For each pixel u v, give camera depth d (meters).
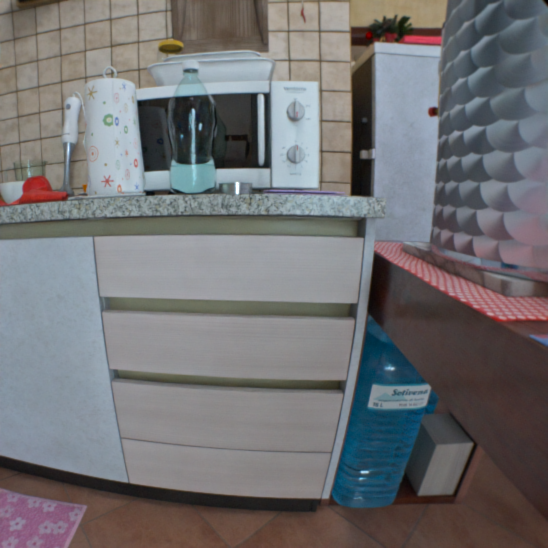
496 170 0.322
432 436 0.782
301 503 0.825
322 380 0.680
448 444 0.746
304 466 0.699
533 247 0.299
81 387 0.722
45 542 0.733
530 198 0.294
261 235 0.569
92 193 0.627
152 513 0.851
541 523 0.711
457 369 0.310
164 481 0.773
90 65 1.044
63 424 0.768
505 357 0.239
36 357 0.719
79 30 1.010
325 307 0.635
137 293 0.634
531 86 0.277
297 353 0.621
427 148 1.043
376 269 0.583
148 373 0.736
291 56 0.950
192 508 0.870
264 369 0.641
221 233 0.624
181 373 0.670
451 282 0.375
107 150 0.592
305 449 0.685
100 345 0.680
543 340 0.207
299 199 0.523
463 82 0.349
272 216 0.576
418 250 0.532
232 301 0.659
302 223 0.597
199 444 0.719
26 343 0.712
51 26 1.016
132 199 0.563
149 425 0.724
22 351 0.721
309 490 0.720
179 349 0.655
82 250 0.625
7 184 0.873
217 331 0.632
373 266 0.599
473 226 0.362
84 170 1.160
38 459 0.828
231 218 0.612
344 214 0.519
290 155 0.681
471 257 0.370
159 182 0.758
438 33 1.857
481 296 0.316
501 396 0.239
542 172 0.281
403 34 1.851
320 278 0.575
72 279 0.646
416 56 0.957
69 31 1.014
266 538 0.763
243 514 0.844
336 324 0.594
